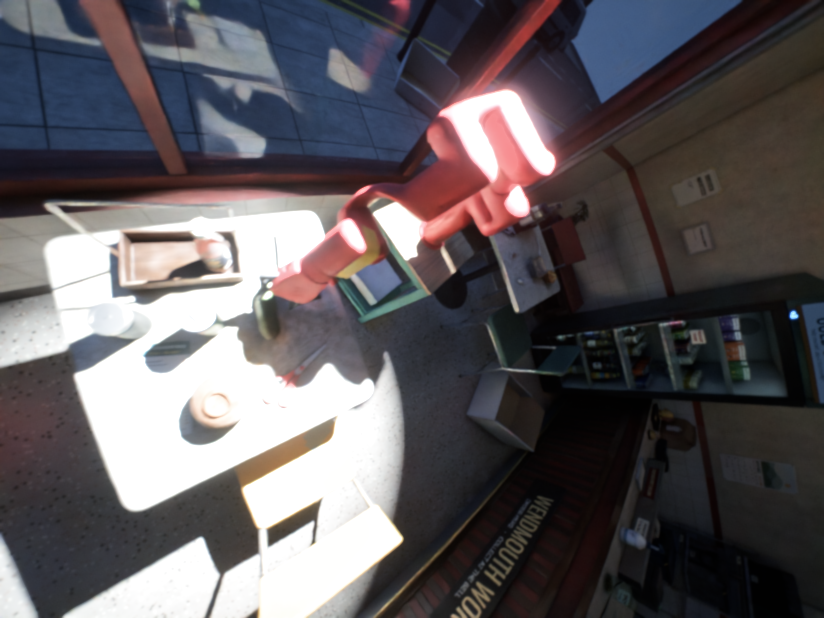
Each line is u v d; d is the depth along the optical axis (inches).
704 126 53.32
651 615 70.68
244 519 38.49
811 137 41.58
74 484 27.72
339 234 16.03
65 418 28.55
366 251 17.10
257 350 22.09
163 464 16.46
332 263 17.16
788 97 42.37
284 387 22.84
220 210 29.89
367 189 17.04
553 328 90.93
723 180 55.14
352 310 58.64
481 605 38.96
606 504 49.47
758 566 61.02
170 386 17.73
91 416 14.66
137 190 23.41
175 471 16.79
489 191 22.49
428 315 71.16
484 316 84.89
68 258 15.23
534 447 70.90
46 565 24.45
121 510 29.94
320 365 25.22
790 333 40.14
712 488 72.39
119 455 15.10
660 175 65.75
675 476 81.59
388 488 54.81
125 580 28.34
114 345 16.11
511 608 37.44
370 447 54.56
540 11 19.62
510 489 65.01
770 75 36.19
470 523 58.40
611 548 39.73
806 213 45.19
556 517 51.57
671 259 69.55
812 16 21.55
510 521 54.49
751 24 25.33
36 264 23.62
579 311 99.49
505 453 79.26
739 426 63.95
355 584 45.98
